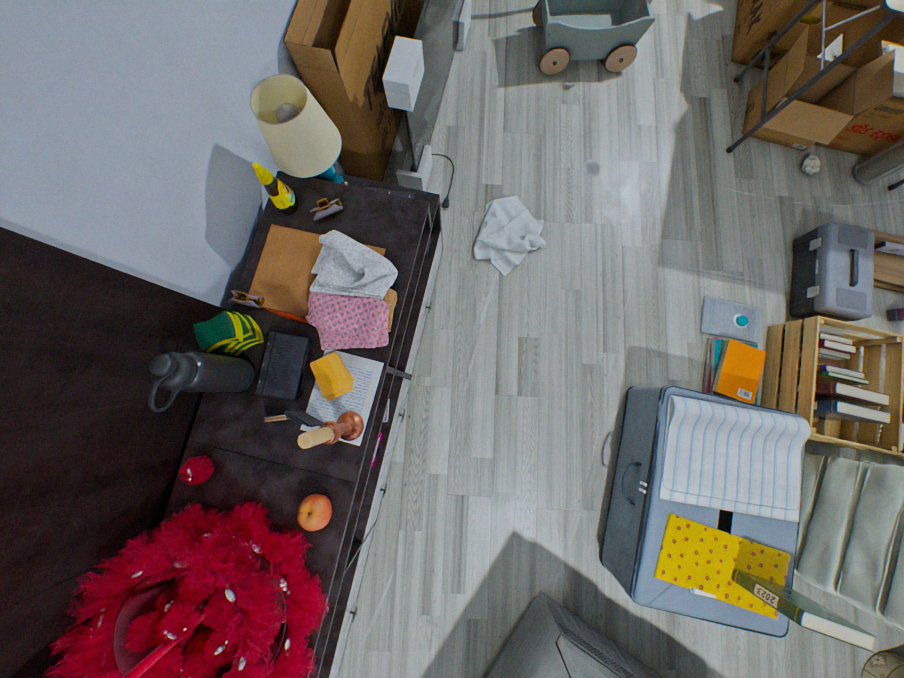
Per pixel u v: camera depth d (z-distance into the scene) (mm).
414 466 1529
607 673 1086
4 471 581
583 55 1738
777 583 1176
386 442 1276
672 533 1202
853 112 1523
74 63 568
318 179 1037
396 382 1308
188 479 856
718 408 1230
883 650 1411
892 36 1586
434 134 1768
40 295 581
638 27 1611
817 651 1412
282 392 912
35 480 631
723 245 1678
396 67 1092
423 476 1522
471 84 1811
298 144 870
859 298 1451
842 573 1186
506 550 1477
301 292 981
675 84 1811
